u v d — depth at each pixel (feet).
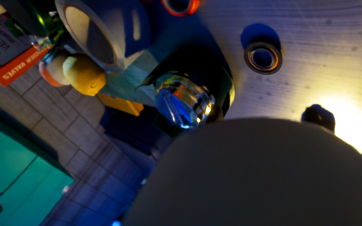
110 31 0.507
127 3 0.522
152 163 4.165
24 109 3.375
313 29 0.379
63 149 4.283
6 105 3.100
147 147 3.921
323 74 0.446
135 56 0.665
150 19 0.635
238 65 0.597
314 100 0.524
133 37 0.581
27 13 0.617
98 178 5.330
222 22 0.505
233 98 0.677
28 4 0.590
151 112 4.685
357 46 0.350
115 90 1.324
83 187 4.935
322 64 0.428
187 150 0.164
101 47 0.762
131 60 0.659
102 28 0.517
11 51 1.128
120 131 4.536
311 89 0.503
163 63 0.736
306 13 0.362
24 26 0.746
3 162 2.509
